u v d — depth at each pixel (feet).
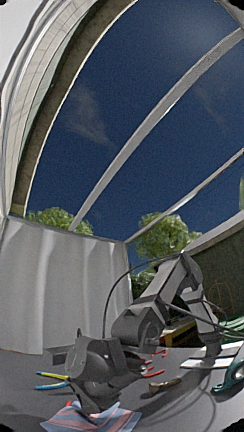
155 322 0.631
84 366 0.353
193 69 0.830
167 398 0.462
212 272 9.218
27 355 1.307
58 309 2.256
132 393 0.637
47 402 0.357
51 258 2.708
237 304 6.598
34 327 1.762
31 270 2.311
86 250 3.233
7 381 0.432
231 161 1.756
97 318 2.519
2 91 0.759
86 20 1.493
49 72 2.806
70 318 2.263
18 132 3.412
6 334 1.425
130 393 0.640
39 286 2.245
